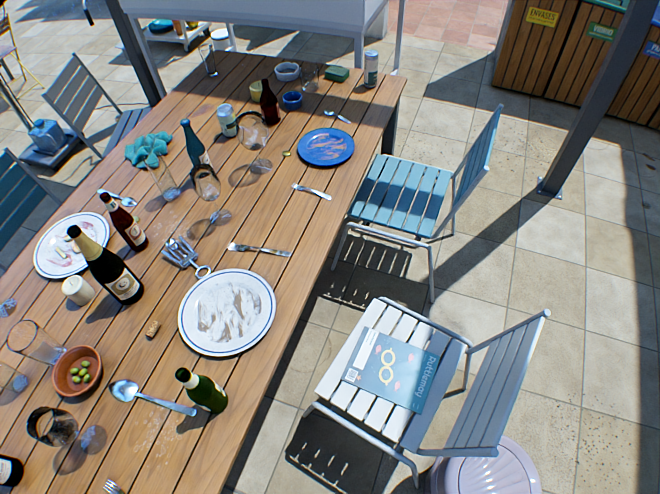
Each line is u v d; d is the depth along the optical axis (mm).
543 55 2498
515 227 2124
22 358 972
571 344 1751
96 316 1037
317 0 1553
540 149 2474
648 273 1948
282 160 1355
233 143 1408
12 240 2170
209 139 1425
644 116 2543
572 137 1909
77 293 1012
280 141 1406
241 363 960
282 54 3177
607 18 2127
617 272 1955
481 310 1857
